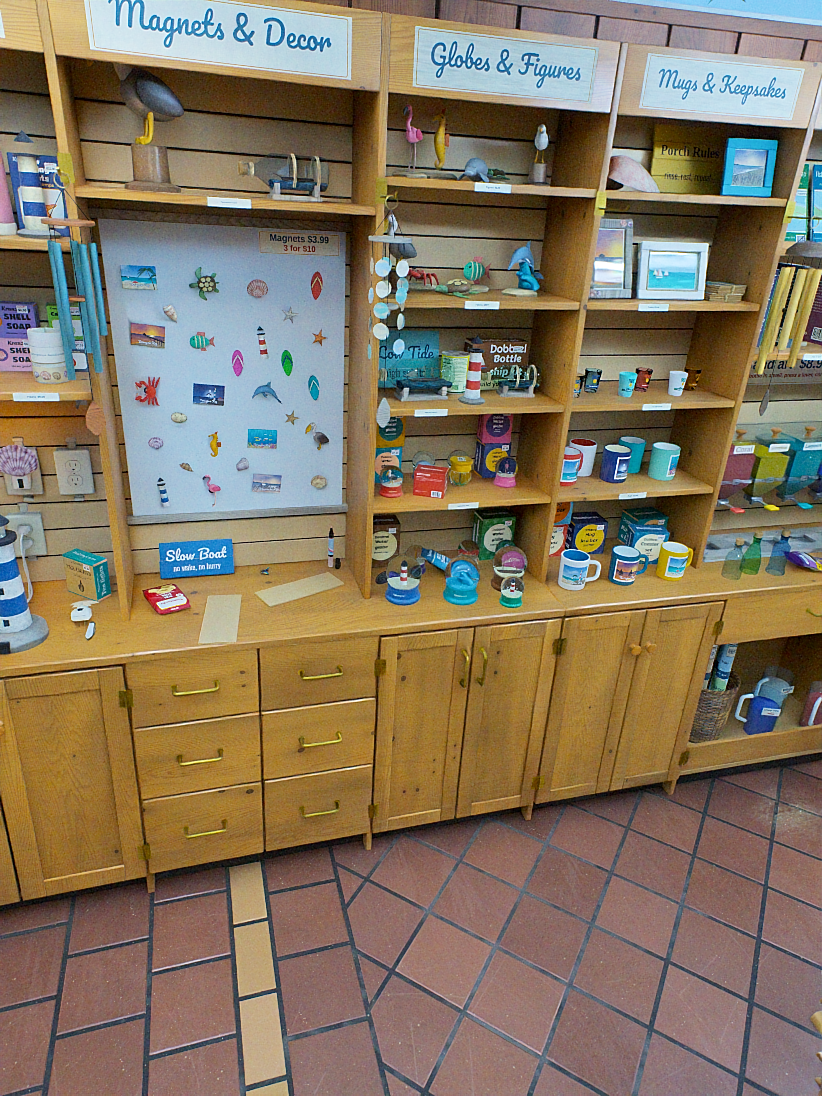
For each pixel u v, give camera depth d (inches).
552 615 81.51
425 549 86.49
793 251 73.15
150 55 56.04
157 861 80.68
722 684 102.29
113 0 54.21
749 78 69.00
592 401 80.29
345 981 75.36
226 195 67.89
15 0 52.85
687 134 79.03
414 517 89.95
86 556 77.12
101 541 80.57
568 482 85.48
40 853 76.28
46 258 68.28
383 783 85.11
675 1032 72.92
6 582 67.22
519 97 64.20
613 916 83.90
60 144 56.72
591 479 88.44
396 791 86.48
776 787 104.22
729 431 85.04
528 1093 67.34
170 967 75.86
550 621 81.89
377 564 87.74
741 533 101.52
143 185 61.74
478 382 76.06
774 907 86.45
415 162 73.39
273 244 72.37
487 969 77.37
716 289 79.12
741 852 93.36
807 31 78.86
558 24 72.30
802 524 107.77
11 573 67.30
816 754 109.13
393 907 83.21
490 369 81.55
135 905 81.87
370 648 76.73
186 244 70.34
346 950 78.33
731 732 108.22
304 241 73.02
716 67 67.77
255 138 68.82
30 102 63.40
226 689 73.98
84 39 54.67
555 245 77.71
